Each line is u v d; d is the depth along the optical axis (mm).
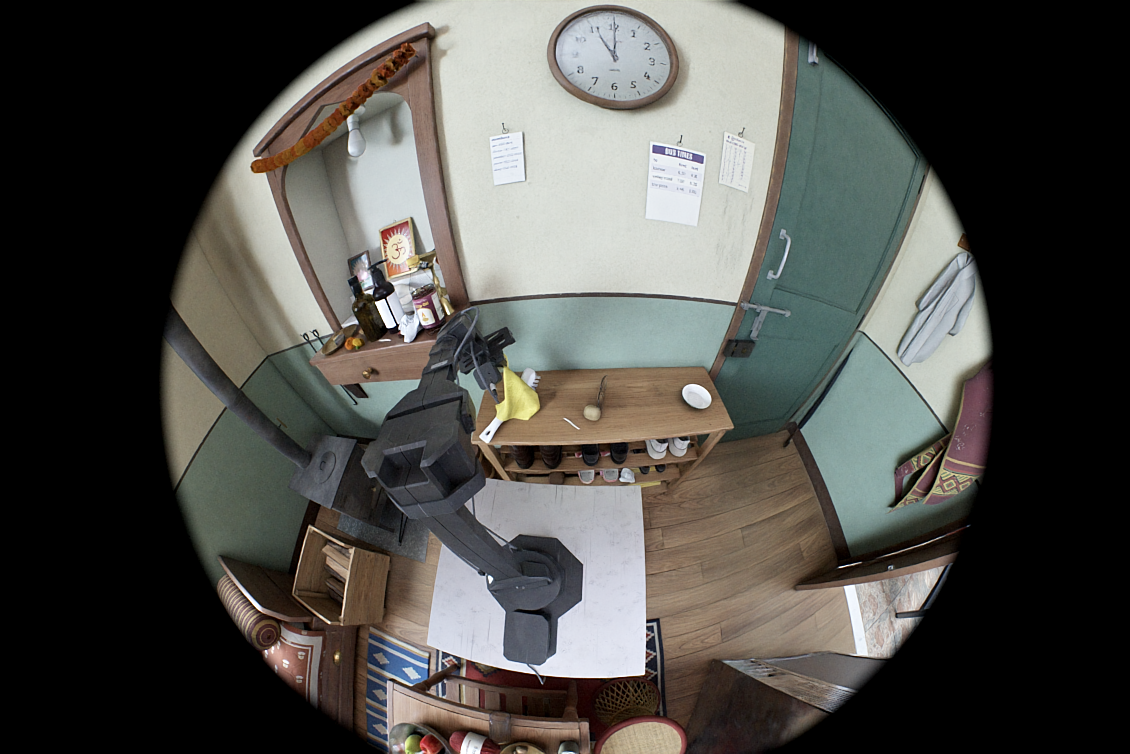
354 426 1150
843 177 228
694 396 741
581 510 500
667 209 451
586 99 238
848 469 745
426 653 484
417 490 137
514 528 466
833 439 906
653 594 793
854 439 734
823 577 539
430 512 146
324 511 897
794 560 731
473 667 486
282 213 222
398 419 185
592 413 665
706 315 689
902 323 393
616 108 257
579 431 672
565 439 654
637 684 446
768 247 480
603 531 463
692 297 643
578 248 543
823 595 502
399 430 169
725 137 277
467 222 462
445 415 183
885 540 347
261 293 375
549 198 441
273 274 354
